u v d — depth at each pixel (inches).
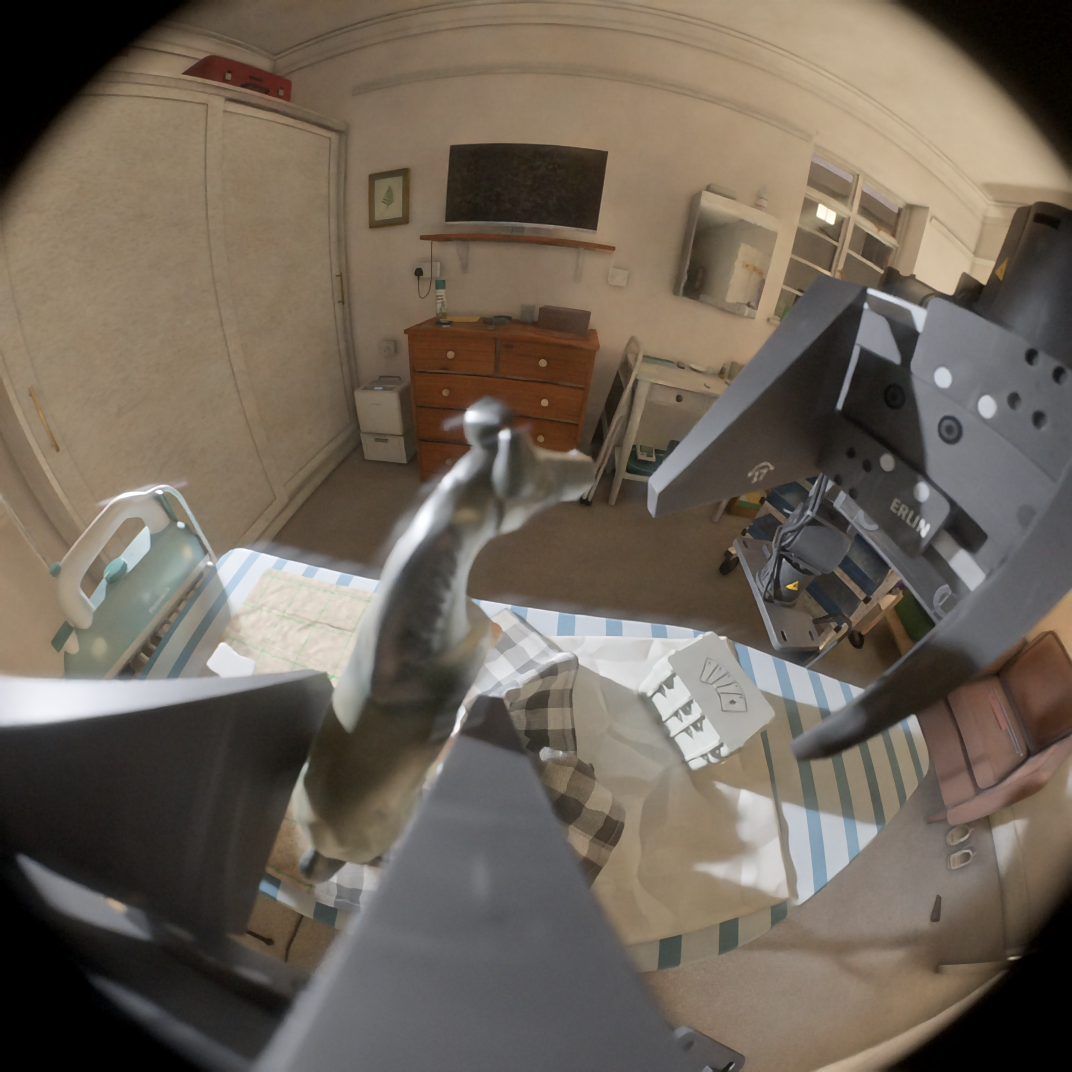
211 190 20.38
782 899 5.66
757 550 17.70
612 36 22.28
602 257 56.04
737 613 57.06
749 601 59.39
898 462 2.83
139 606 9.20
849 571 39.40
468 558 2.22
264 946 13.07
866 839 6.51
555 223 47.91
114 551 23.46
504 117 37.08
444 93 32.68
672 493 3.93
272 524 56.73
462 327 55.31
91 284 11.67
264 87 15.79
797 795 8.45
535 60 27.67
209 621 10.92
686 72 25.88
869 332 3.00
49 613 19.31
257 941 13.18
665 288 58.47
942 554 2.59
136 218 12.80
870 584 36.36
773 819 7.86
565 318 57.09
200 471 37.78
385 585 2.07
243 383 42.51
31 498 16.11
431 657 2.57
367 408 70.82
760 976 14.48
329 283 56.89
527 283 61.14
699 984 15.42
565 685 11.18
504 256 57.52
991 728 19.84
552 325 58.35
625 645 13.11
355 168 42.77
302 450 64.68
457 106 35.03
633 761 9.73
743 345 63.29
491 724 2.35
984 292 2.18
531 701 10.71
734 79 24.47
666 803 8.65
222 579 12.63
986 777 16.23
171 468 32.08
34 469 12.58
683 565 64.97
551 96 33.52
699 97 29.30
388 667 2.32
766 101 26.05
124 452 23.69
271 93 18.23
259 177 27.11
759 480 4.15
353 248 55.58
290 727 2.46
